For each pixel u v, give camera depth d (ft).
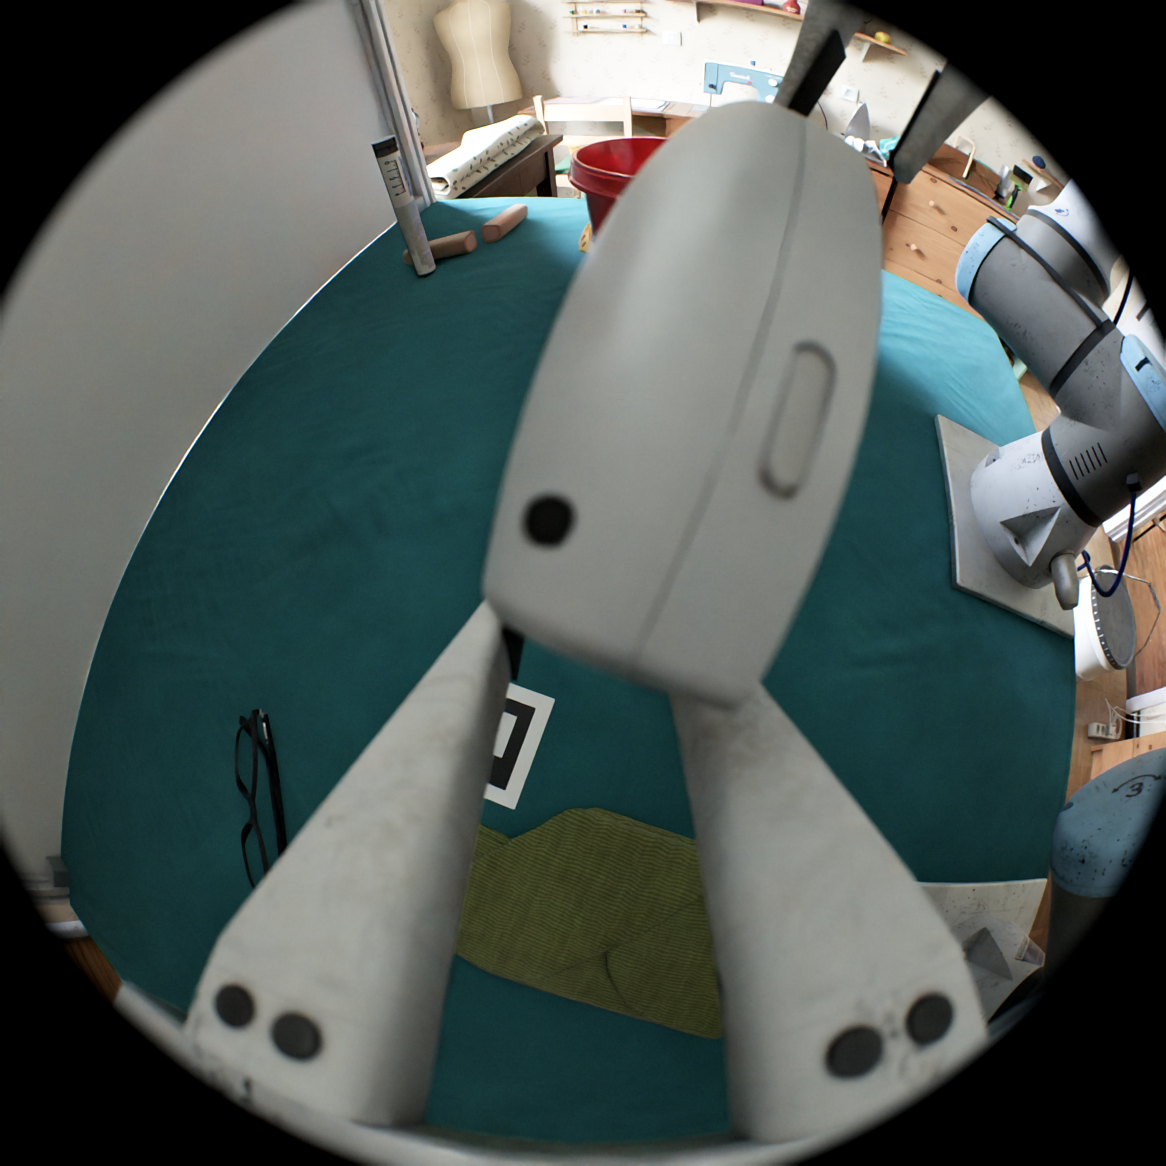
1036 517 0.666
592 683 0.817
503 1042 0.533
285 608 0.920
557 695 0.813
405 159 1.460
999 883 0.506
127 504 0.981
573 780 0.752
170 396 1.029
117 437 0.870
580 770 0.758
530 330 1.206
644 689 0.806
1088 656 2.080
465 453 1.040
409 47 2.775
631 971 0.565
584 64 3.676
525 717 0.800
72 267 0.443
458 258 1.441
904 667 0.768
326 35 0.607
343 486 1.037
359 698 0.831
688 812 0.713
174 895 0.630
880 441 0.986
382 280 1.438
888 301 1.249
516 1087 0.476
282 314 1.367
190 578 0.979
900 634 0.796
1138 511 2.676
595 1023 0.549
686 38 2.868
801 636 0.818
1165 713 1.641
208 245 0.887
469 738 0.171
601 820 0.679
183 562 1.003
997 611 0.783
